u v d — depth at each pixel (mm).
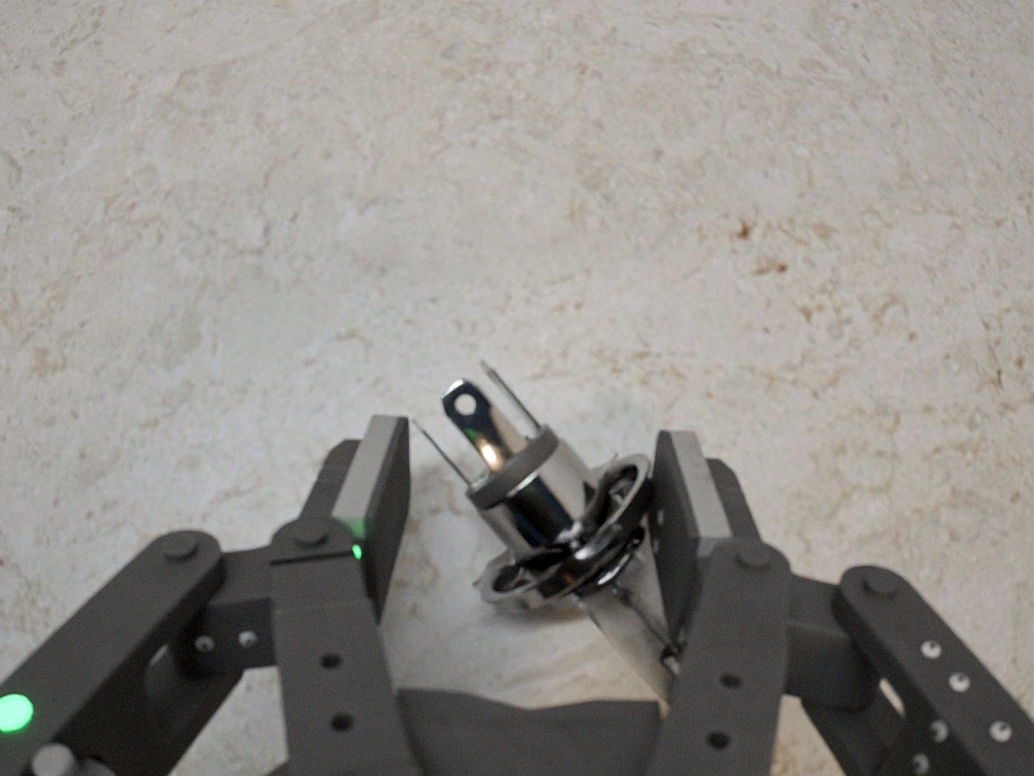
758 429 179
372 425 143
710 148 199
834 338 185
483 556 171
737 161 198
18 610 166
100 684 80
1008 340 186
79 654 84
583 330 185
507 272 189
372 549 119
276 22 210
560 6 211
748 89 204
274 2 212
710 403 181
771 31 210
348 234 192
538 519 141
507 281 189
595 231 192
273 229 192
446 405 141
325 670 80
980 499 175
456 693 88
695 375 183
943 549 172
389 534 133
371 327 185
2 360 183
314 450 177
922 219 195
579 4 212
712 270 190
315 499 127
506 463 142
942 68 209
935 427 180
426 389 181
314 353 183
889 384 182
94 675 81
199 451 177
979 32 214
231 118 201
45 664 82
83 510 173
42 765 68
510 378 182
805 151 199
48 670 81
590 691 164
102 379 181
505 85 204
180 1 213
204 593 101
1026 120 205
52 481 175
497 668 165
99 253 191
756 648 86
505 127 200
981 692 84
